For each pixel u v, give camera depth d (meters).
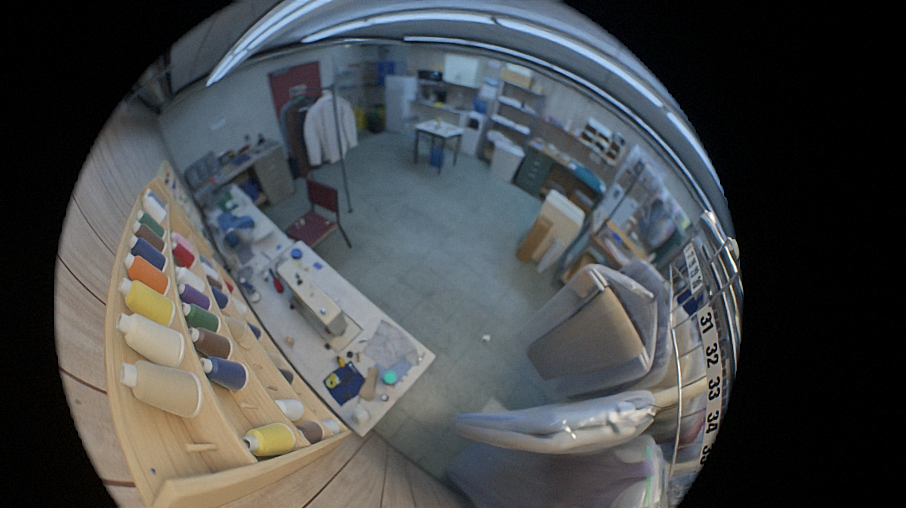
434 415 1.654
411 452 1.512
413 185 2.970
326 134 1.668
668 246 1.428
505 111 2.606
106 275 0.106
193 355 0.200
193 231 0.796
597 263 1.824
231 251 1.428
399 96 3.108
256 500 0.168
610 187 2.013
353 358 1.103
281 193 2.719
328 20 0.605
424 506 0.614
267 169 2.255
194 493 0.059
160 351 0.156
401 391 1.035
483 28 0.696
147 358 0.141
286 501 0.215
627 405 0.226
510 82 1.846
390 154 3.460
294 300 1.242
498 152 2.850
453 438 1.562
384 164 3.266
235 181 2.431
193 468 0.115
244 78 1.226
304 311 1.212
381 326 1.182
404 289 2.168
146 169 0.357
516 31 0.498
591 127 1.660
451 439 1.559
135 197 0.249
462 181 3.094
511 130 2.854
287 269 1.008
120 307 0.126
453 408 1.679
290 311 1.210
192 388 0.165
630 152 1.362
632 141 1.185
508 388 1.744
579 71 0.722
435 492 0.944
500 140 2.922
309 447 0.306
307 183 1.773
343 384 1.033
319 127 1.560
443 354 1.889
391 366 1.090
